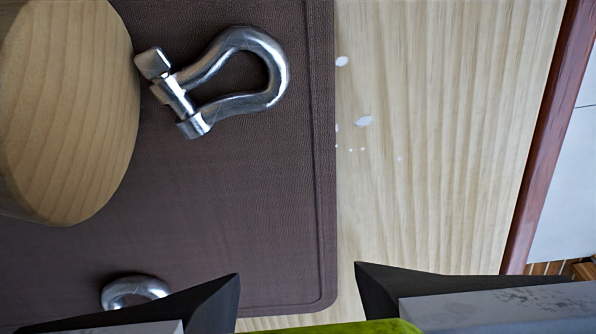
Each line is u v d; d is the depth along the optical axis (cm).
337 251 19.1
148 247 17.9
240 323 22.5
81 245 17.7
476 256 19.7
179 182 15.7
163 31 12.2
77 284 19.3
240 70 13.0
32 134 8.1
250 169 15.5
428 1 12.3
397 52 13.3
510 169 16.4
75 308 20.4
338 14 12.5
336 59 13.3
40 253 17.9
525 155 16.0
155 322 7.1
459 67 13.7
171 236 17.5
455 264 20.0
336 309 22.0
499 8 12.5
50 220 9.1
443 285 7.9
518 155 16.0
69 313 20.7
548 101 14.6
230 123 14.2
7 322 21.0
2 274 18.7
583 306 6.2
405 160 16.0
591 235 128.0
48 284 19.2
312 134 14.6
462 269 20.3
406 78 13.8
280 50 12.0
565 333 6.0
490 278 8.2
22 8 7.5
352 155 15.7
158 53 11.9
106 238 17.5
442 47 13.2
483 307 6.5
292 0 11.8
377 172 16.3
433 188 16.9
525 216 18.0
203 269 19.0
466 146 15.7
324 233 17.8
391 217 17.9
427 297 7.0
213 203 16.5
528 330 6.0
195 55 12.7
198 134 13.1
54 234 17.2
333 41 12.5
